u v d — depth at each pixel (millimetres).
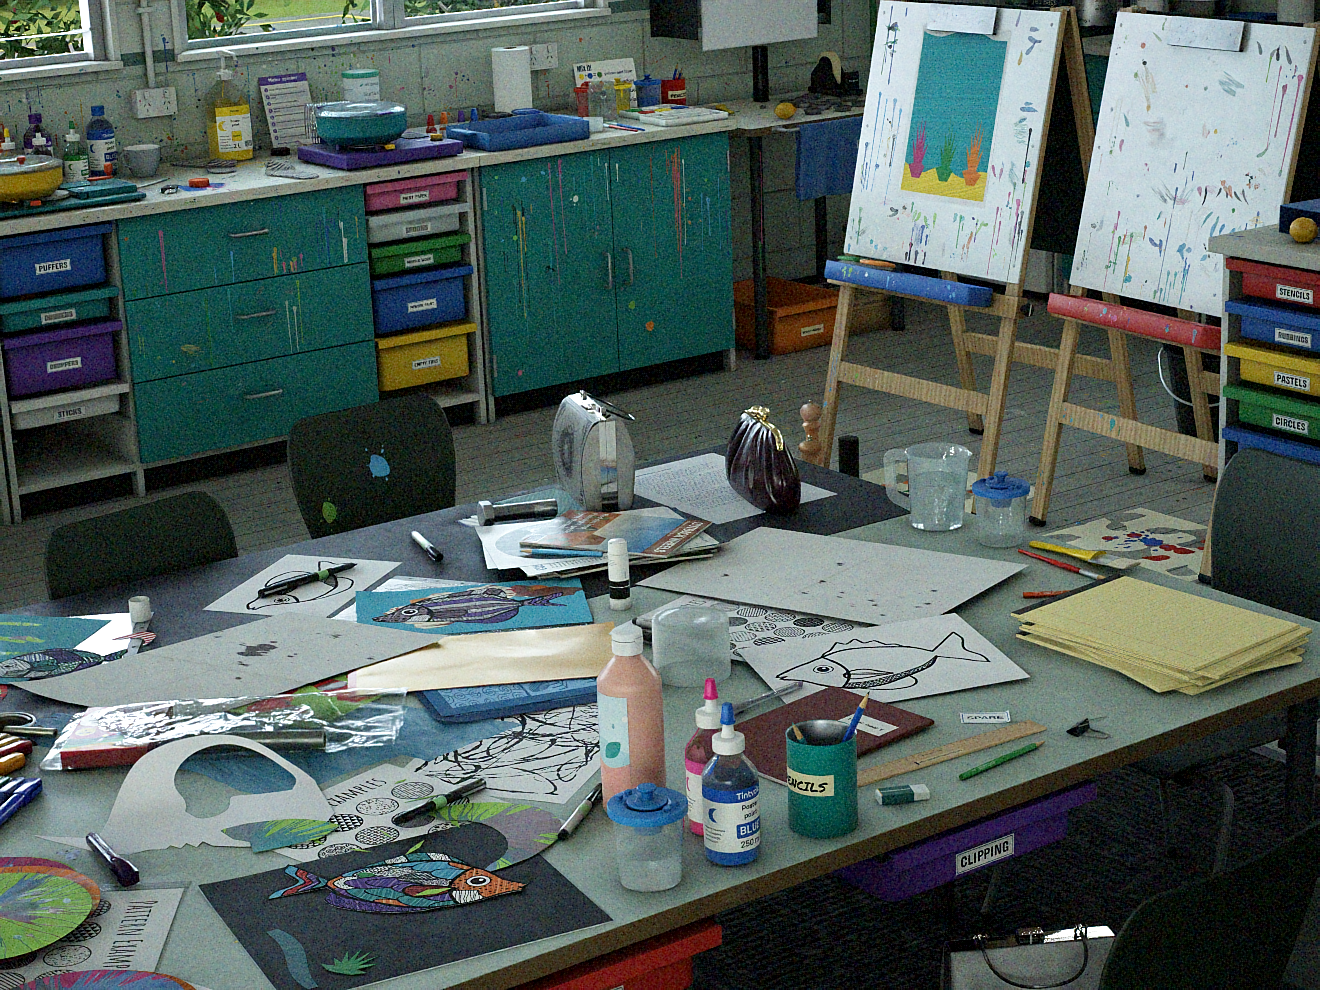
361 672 3230
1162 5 7951
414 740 3003
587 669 3206
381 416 4337
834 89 7929
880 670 3152
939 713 3024
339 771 2923
